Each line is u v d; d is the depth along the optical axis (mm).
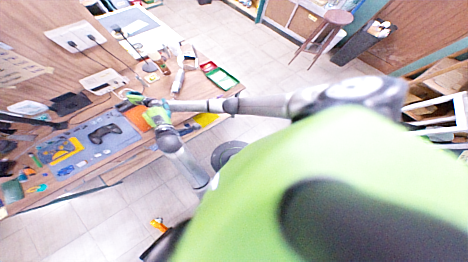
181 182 1285
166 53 825
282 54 1880
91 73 735
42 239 1106
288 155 106
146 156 1195
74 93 729
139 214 1187
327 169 102
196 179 414
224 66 1774
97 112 716
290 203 86
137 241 1122
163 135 390
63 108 712
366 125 116
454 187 101
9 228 1123
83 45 584
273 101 314
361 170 103
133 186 1260
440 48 1347
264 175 100
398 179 101
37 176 603
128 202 1215
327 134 112
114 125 668
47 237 1111
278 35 2005
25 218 1149
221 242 85
